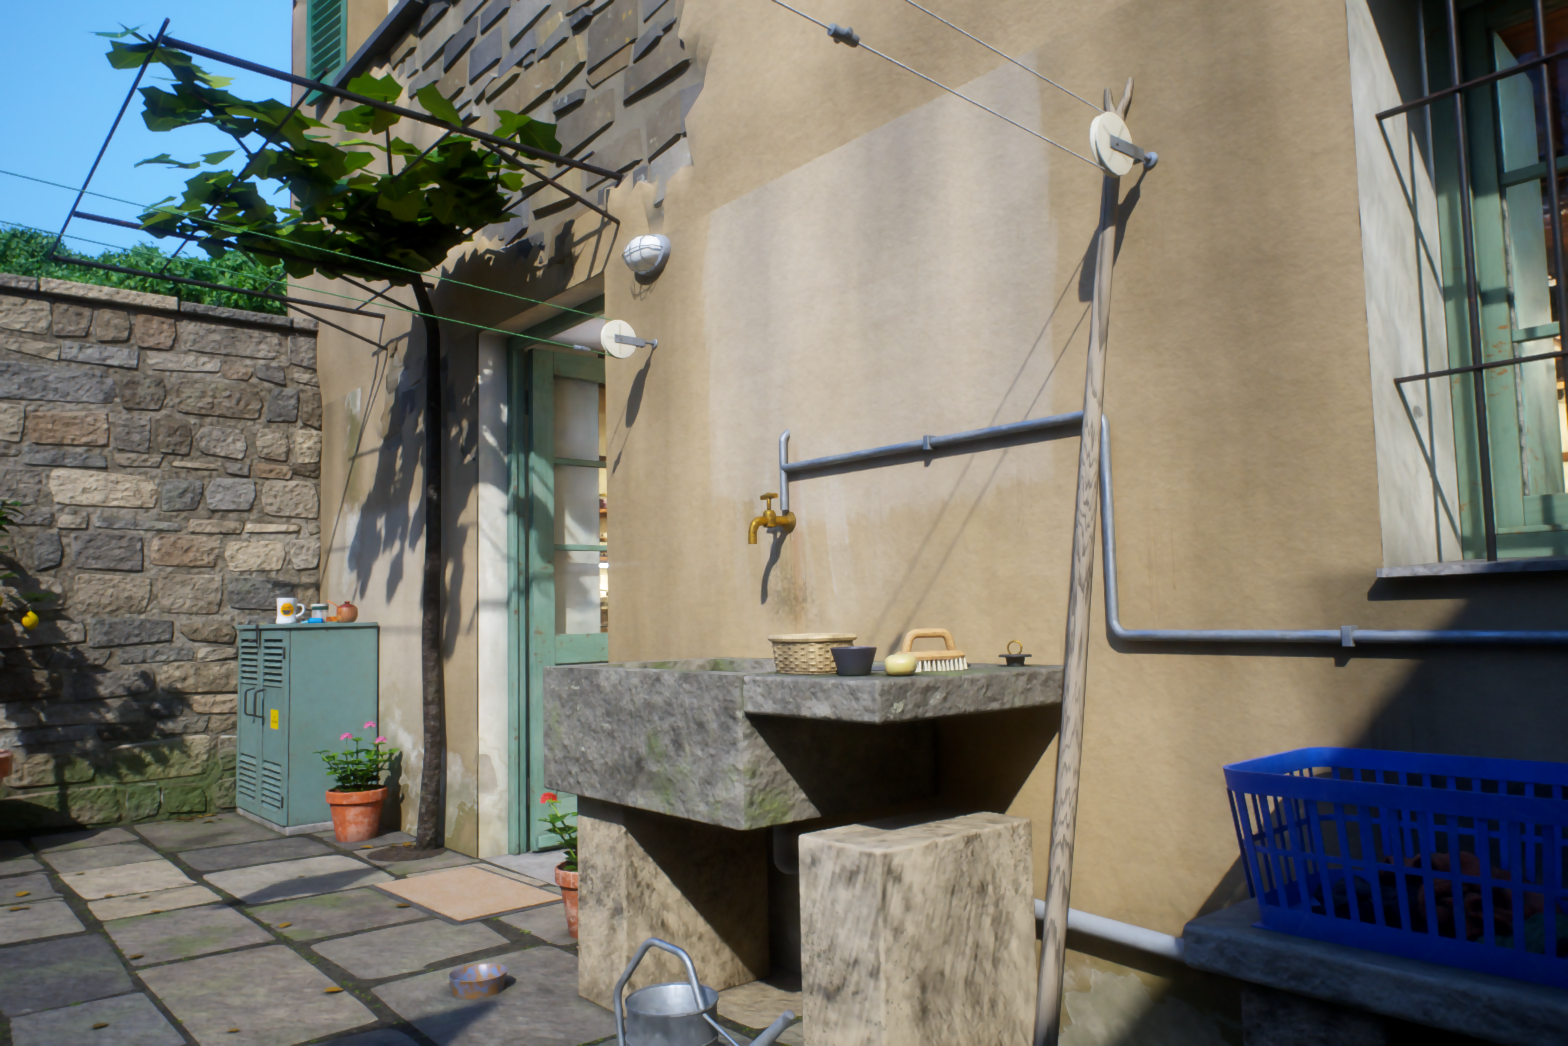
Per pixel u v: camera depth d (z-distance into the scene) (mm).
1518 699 1615
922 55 2568
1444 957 1364
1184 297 2049
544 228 4039
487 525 4413
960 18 2471
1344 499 1815
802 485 2867
